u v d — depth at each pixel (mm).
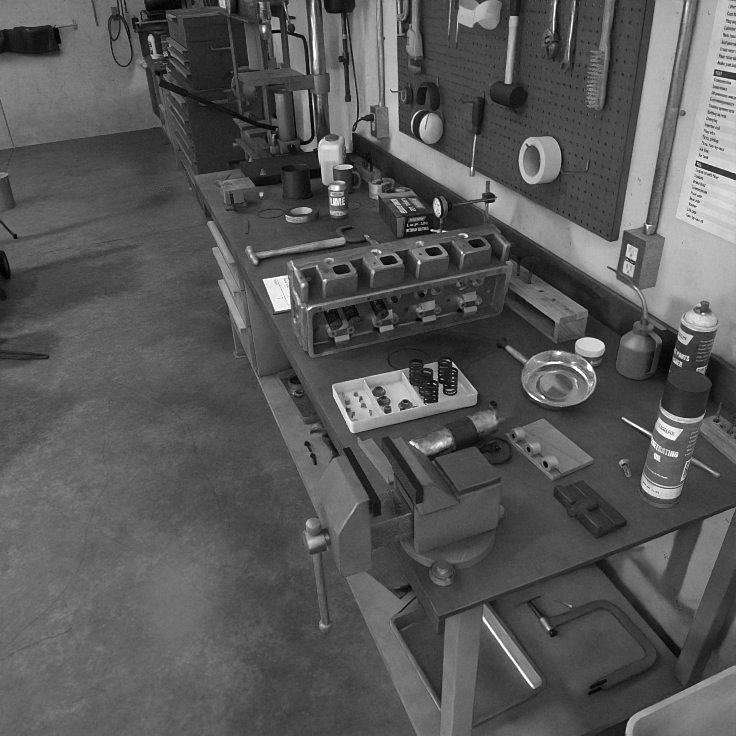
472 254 1521
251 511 2366
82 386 3101
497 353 1505
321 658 1860
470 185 2132
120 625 1974
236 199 2445
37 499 2456
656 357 1345
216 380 3099
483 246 1530
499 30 1732
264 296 1800
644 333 1350
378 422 1282
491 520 1010
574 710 1477
